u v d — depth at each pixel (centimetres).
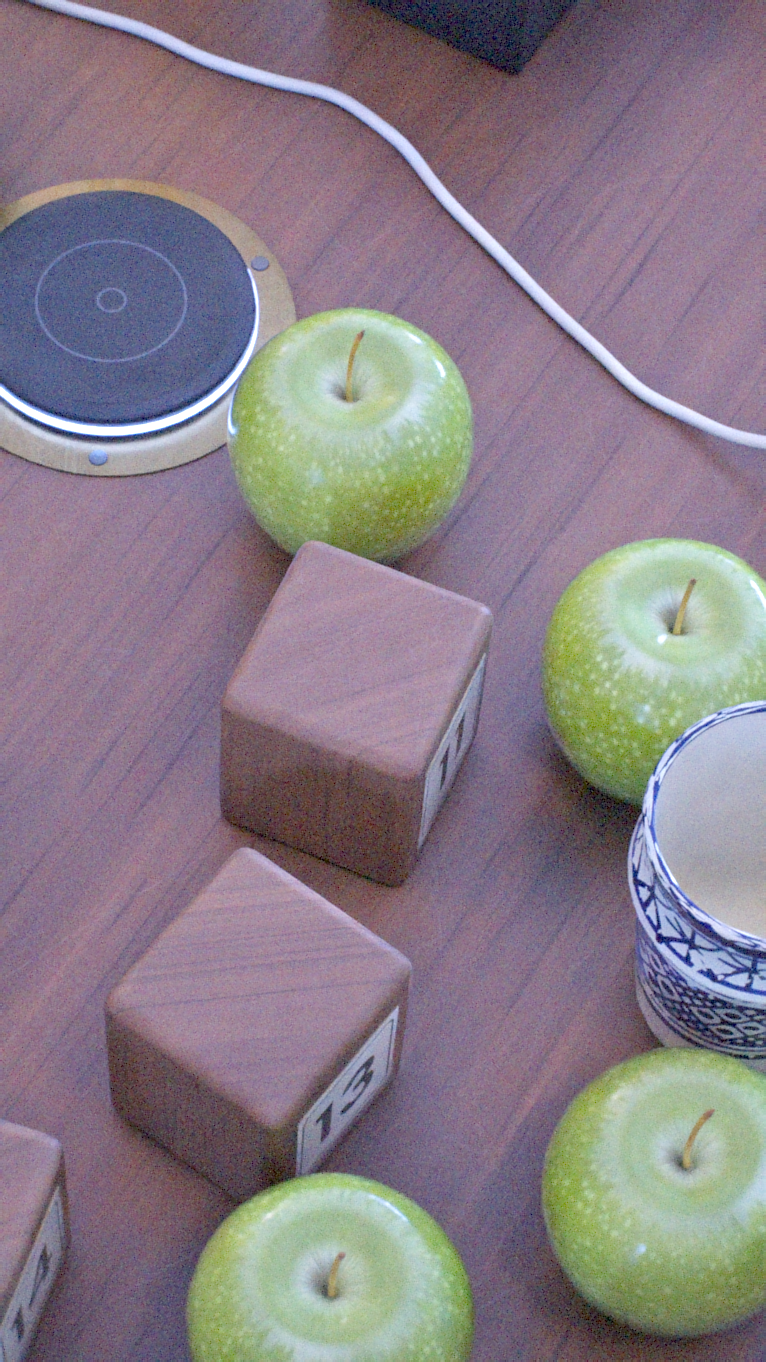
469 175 110.0
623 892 96.8
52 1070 93.1
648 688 92.3
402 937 95.7
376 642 92.3
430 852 97.1
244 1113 85.4
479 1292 90.4
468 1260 90.8
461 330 106.8
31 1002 94.1
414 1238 83.7
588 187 110.0
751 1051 91.7
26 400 103.2
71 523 102.3
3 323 104.5
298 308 106.9
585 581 94.5
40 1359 88.8
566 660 93.7
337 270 107.8
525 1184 92.0
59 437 103.7
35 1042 93.5
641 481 104.1
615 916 96.4
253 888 88.2
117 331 104.5
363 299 107.2
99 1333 89.3
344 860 95.9
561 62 112.7
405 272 107.9
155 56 112.0
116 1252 90.4
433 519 98.5
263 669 91.7
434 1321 82.9
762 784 91.4
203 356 104.2
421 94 111.7
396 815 92.4
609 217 109.4
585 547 102.8
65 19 112.6
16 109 110.5
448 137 110.8
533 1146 92.6
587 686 93.1
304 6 113.4
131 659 100.0
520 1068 93.8
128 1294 89.9
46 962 94.8
